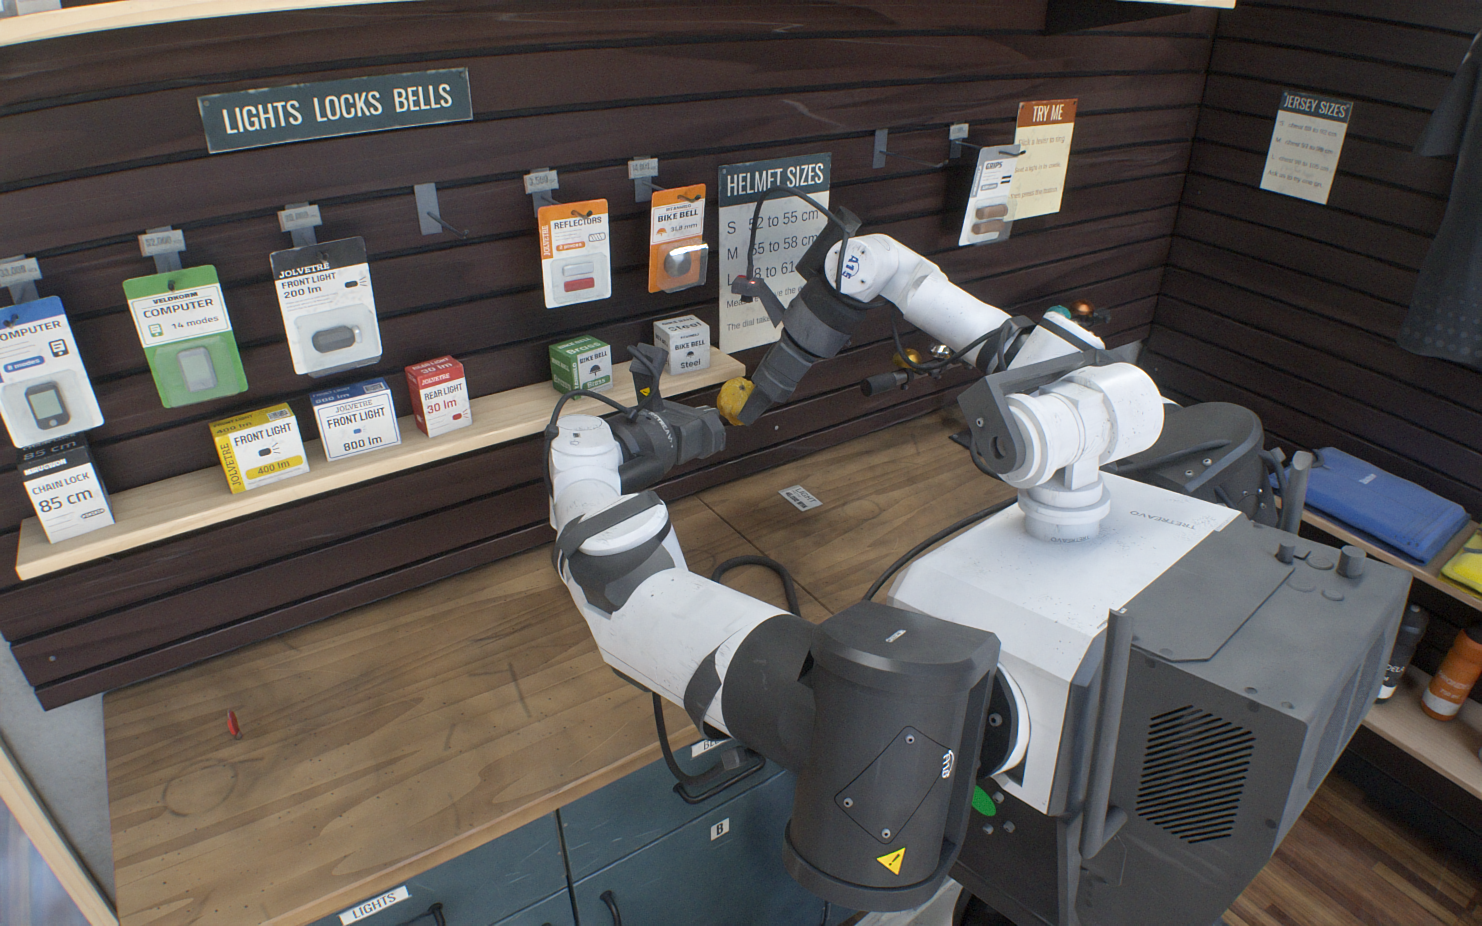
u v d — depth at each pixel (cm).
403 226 103.8
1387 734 162.2
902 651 46.9
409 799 96.1
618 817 109.2
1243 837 47.0
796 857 49.0
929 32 137.1
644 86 113.3
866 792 46.2
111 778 96.2
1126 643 45.1
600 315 124.7
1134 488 66.9
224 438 93.7
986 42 143.0
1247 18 171.0
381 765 100.2
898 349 107.6
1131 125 174.7
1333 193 167.8
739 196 128.8
